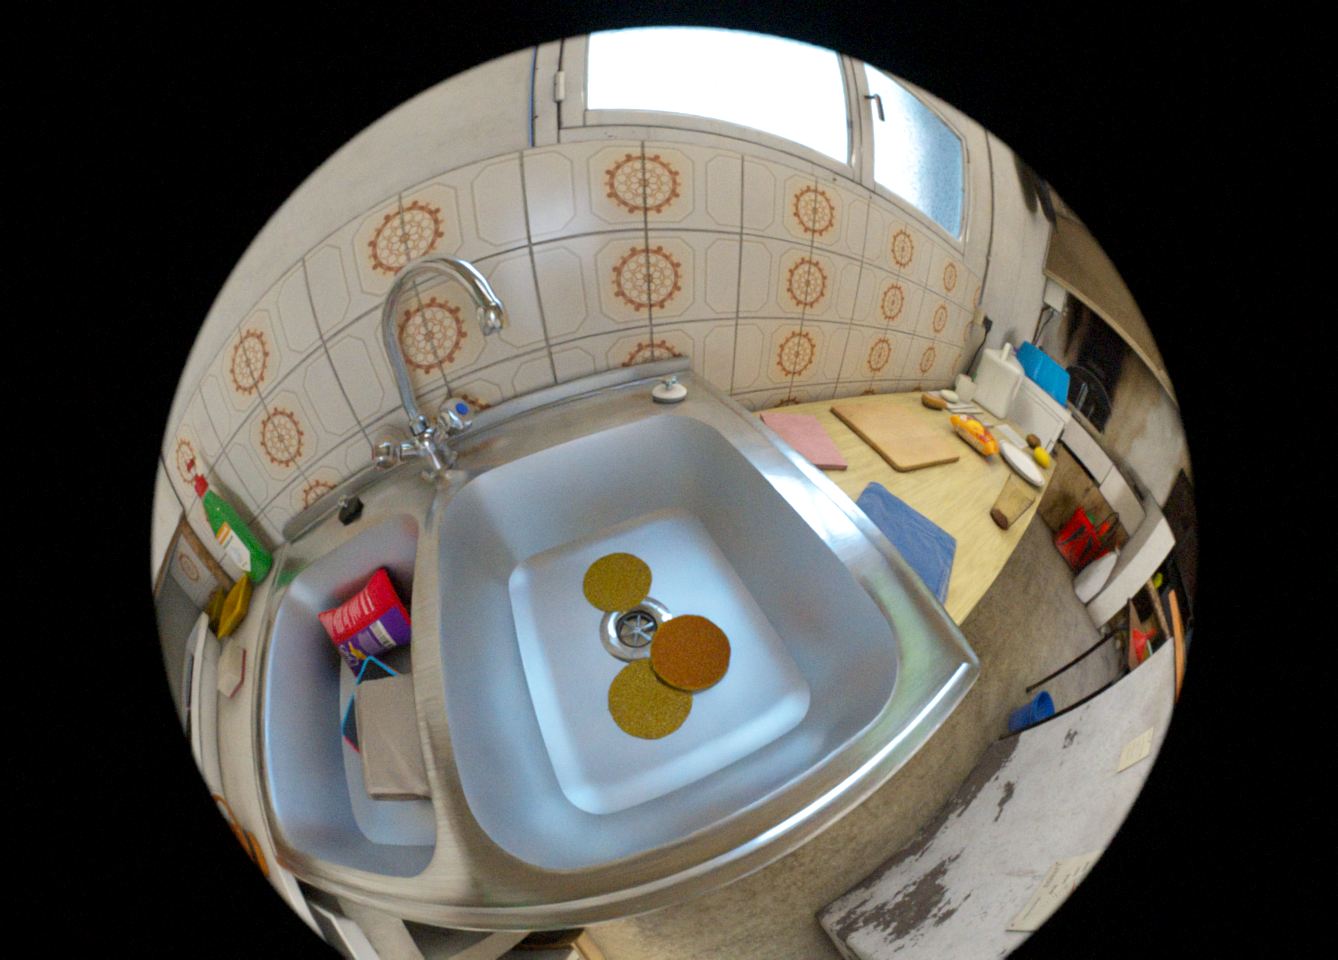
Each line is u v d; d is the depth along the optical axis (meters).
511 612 0.380
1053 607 1.002
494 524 0.375
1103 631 0.734
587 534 0.460
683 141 0.175
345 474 0.315
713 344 0.467
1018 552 1.269
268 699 0.130
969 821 0.420
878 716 0.170
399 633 0.331
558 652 0.363
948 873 0.287
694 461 0.424
